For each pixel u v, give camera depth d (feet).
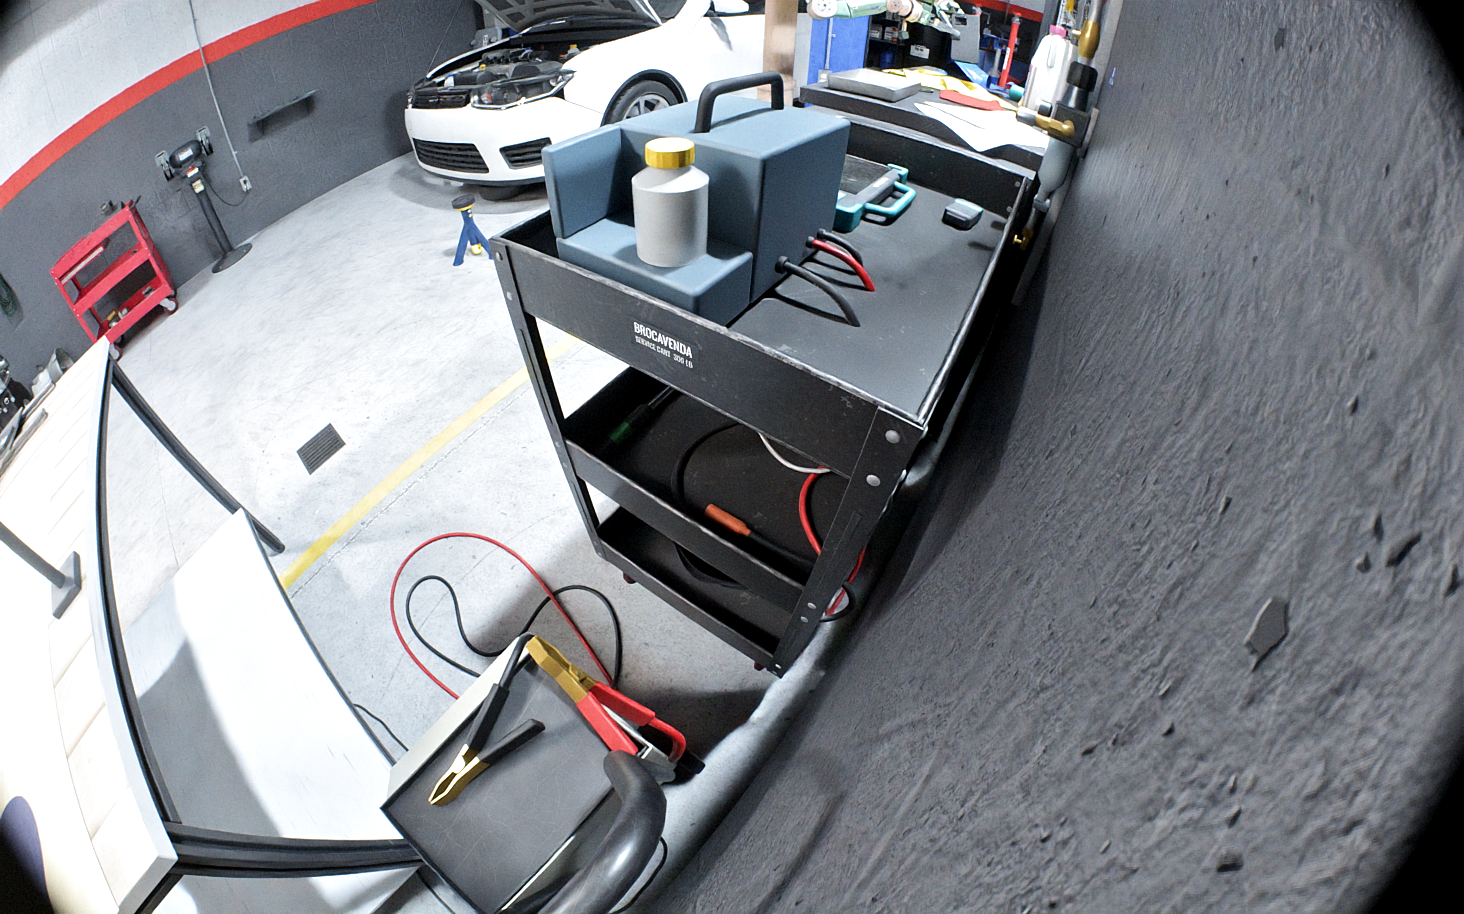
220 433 4.611
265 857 0.680
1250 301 0.264
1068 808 0.221
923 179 2.684
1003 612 0.629
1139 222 0.689
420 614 3.424
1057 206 2.380
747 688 3.188
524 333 1.834
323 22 7.558
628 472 2.532
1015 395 1.576
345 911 1.351
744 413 1.344
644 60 7.158
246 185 8.091
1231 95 0.314
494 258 1.613
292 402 4.992
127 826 0.324
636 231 1.604
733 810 2.463
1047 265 2.137
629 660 3.311
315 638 3.145
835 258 1.988
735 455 2.615
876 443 1.105
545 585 3.620
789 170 1.446
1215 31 0.343
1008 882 0.213
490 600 3.562
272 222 9.494
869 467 1.169
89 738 0.415
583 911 0.428
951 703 0.603
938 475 3.580
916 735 0.651
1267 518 0.180
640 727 2.697
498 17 8.571
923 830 0.397
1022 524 0.775
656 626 3.495
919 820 0.424
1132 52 1.026
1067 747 0.275
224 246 7.960
